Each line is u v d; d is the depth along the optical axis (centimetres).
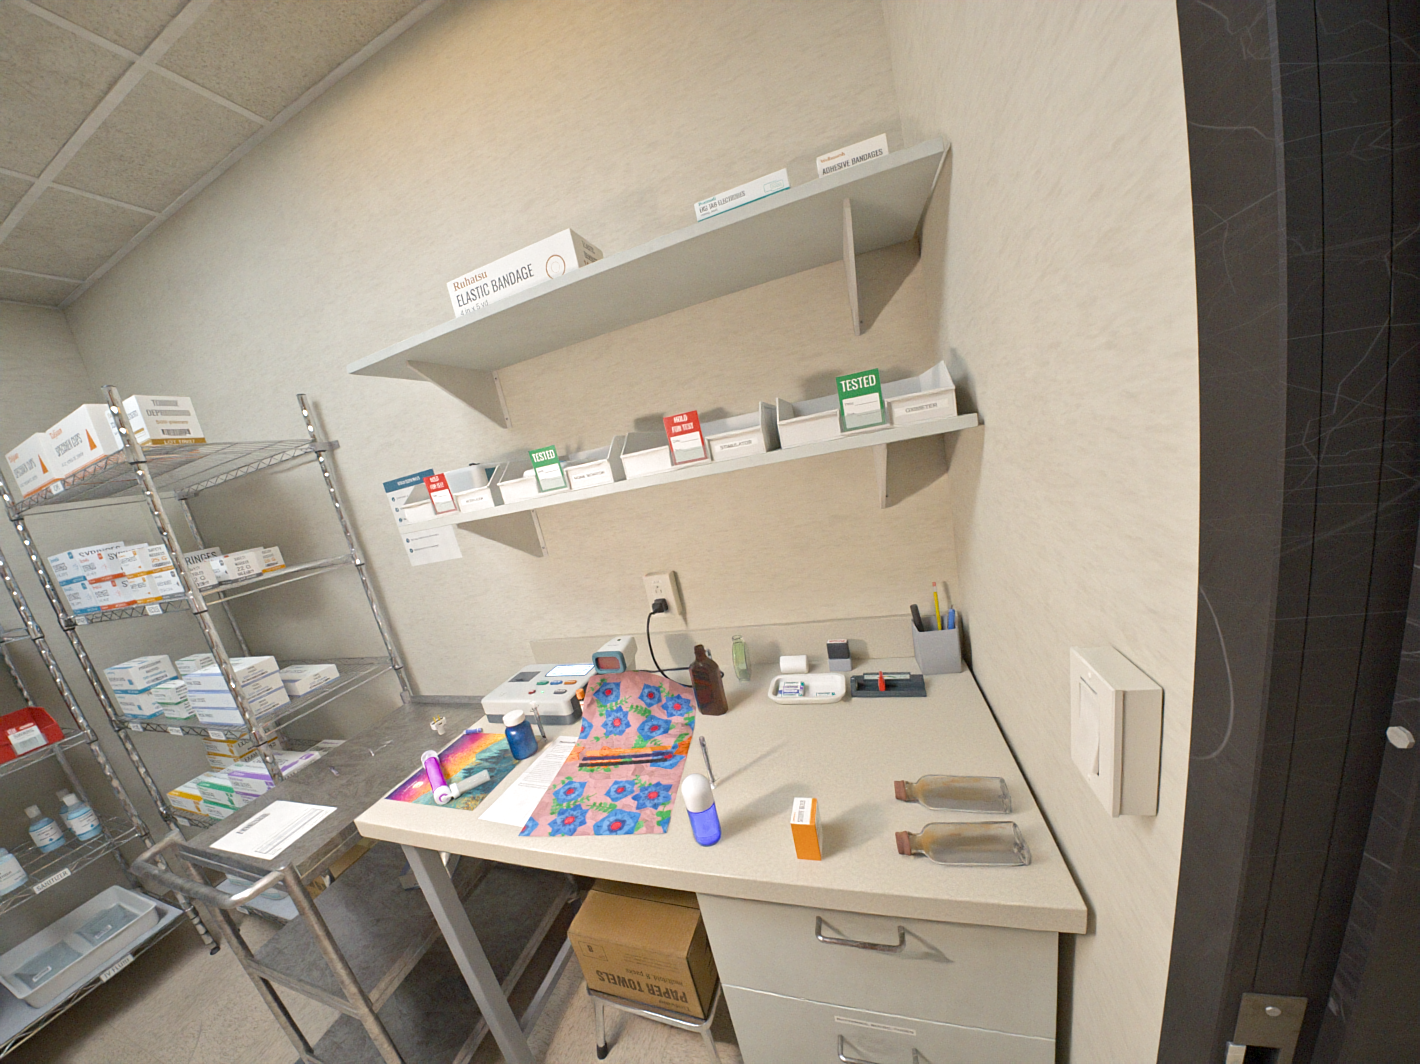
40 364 162.1
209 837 92.4
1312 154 15.1
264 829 92.1
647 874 60.9
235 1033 124.7
